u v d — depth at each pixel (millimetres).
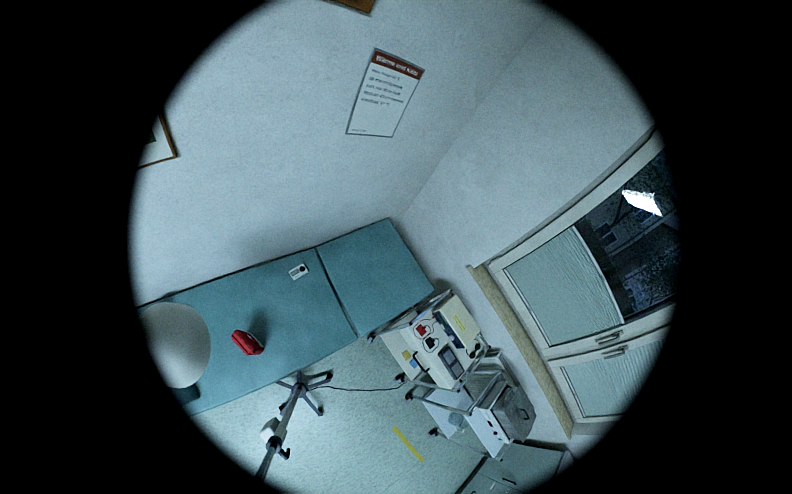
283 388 919
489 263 1158
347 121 536
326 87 391
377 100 515
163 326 137
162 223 305
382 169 871
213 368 449
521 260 970
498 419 674
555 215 764
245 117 317
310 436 789
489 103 734
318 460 690
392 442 974
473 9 295
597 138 436
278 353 653
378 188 993
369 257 1109
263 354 615
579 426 655
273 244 837
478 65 533
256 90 281
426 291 1100
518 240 964
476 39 412
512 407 662
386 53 373
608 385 552
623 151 368
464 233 1117
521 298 1016
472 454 1059
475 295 1174
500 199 877
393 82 477
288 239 888
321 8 191
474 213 1023
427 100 619
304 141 506
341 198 884
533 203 750
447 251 1266
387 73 438
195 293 557
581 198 637
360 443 892
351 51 329
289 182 607
